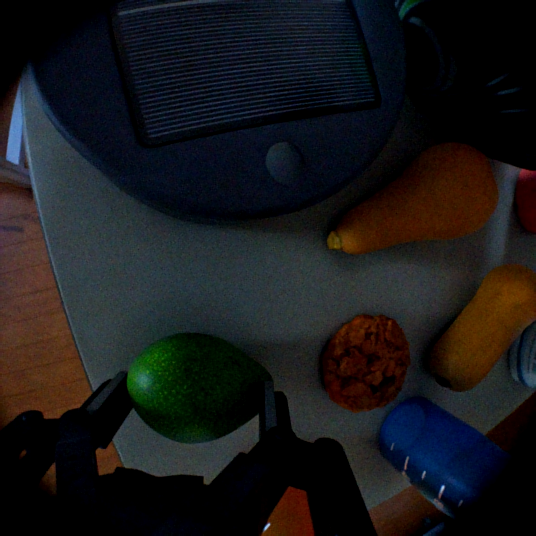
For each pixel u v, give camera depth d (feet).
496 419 0.974
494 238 0.845
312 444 0.361
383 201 0.570
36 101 0.449
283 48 0.299
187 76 0.272
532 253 0.931
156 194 0.277
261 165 0.305
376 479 0.795
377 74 0.338
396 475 0.821
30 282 2.468
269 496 0.298
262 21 0.288
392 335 0.660
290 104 0.308
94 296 0.519
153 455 0.581
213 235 0.576
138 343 0.552
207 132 0.284
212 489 0.250
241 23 0.281
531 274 0.690
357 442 0.751
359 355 0.631
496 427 5.054
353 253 0.613
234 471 0.274
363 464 0.769
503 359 0.933
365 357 0.632
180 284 0.566
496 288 0.724
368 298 0.708
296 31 0.301
